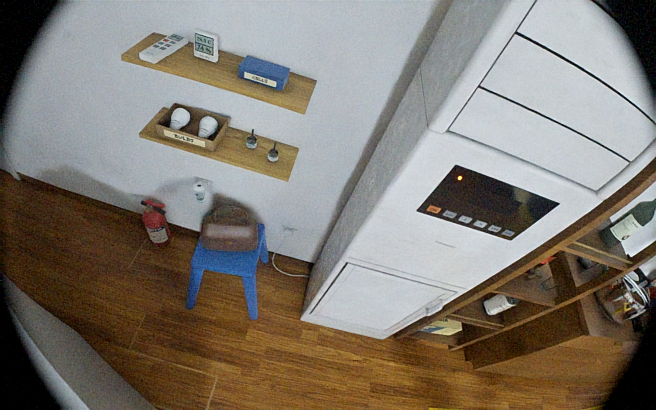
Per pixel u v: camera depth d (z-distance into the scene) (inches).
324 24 29.49
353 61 32.08
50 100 42.00
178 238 66.77
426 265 38.02
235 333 58.21
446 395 61.37
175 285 60.40
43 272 53.07
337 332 63.98
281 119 39.47
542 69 18.00
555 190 25.11
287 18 29.50
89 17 30.97
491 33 16.76
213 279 63.51
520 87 19.26
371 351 63.38
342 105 36.50
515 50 17.49
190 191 54.97
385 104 35.51
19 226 56.25
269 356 57.37
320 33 30.26
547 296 44.94
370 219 32.47
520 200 26.67
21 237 55.14
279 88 30.79
